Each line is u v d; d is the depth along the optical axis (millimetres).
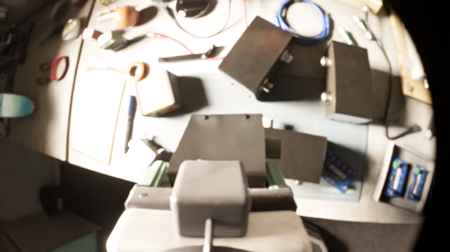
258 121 181
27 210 1499
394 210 273
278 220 97
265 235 89
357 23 280
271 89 361
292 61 345
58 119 572
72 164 1789
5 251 925
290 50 332
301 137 277
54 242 1255
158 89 388
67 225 1559
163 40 434
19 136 692
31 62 654
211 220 85
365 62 230
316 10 315
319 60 326
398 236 853
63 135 563
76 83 537
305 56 335
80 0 510
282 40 278
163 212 109
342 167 318
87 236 1504
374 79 284
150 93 394
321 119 331
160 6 434
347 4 284
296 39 333
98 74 496
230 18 380
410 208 252
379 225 929
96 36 444
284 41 277
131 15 414
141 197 123
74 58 542
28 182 1516
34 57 645
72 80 545
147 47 449
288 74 350
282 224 94
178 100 390
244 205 82
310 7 318
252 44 294
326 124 328
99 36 452
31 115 644
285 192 120
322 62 293
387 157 269
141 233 94
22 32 633
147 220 103
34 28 666
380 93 282
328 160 327
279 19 342
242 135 169
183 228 89
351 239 1009
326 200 332
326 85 316
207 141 171
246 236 90
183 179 97
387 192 271
